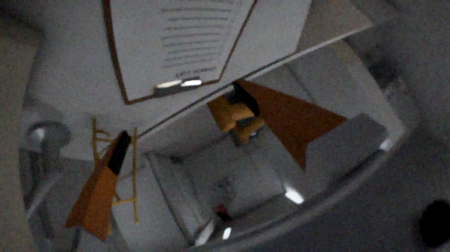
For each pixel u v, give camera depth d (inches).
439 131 29.46
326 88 52.50
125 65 8.31
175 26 7.93
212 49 11.20
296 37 14.85
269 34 12.73
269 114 2.24
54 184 6.75
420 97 36.39
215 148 211.37
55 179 6.90
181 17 7.58
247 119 111.77
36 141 6.71
